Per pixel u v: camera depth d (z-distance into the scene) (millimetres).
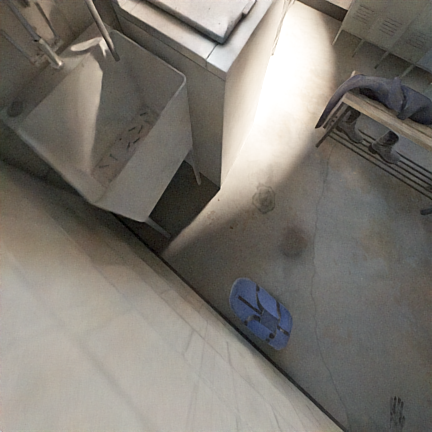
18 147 669
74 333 278
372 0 1517
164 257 1290
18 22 543
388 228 1356
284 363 1113
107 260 583
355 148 1554
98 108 775
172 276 1046
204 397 372
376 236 1339
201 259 1287
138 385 282
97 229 772
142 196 701
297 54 1873
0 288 251
